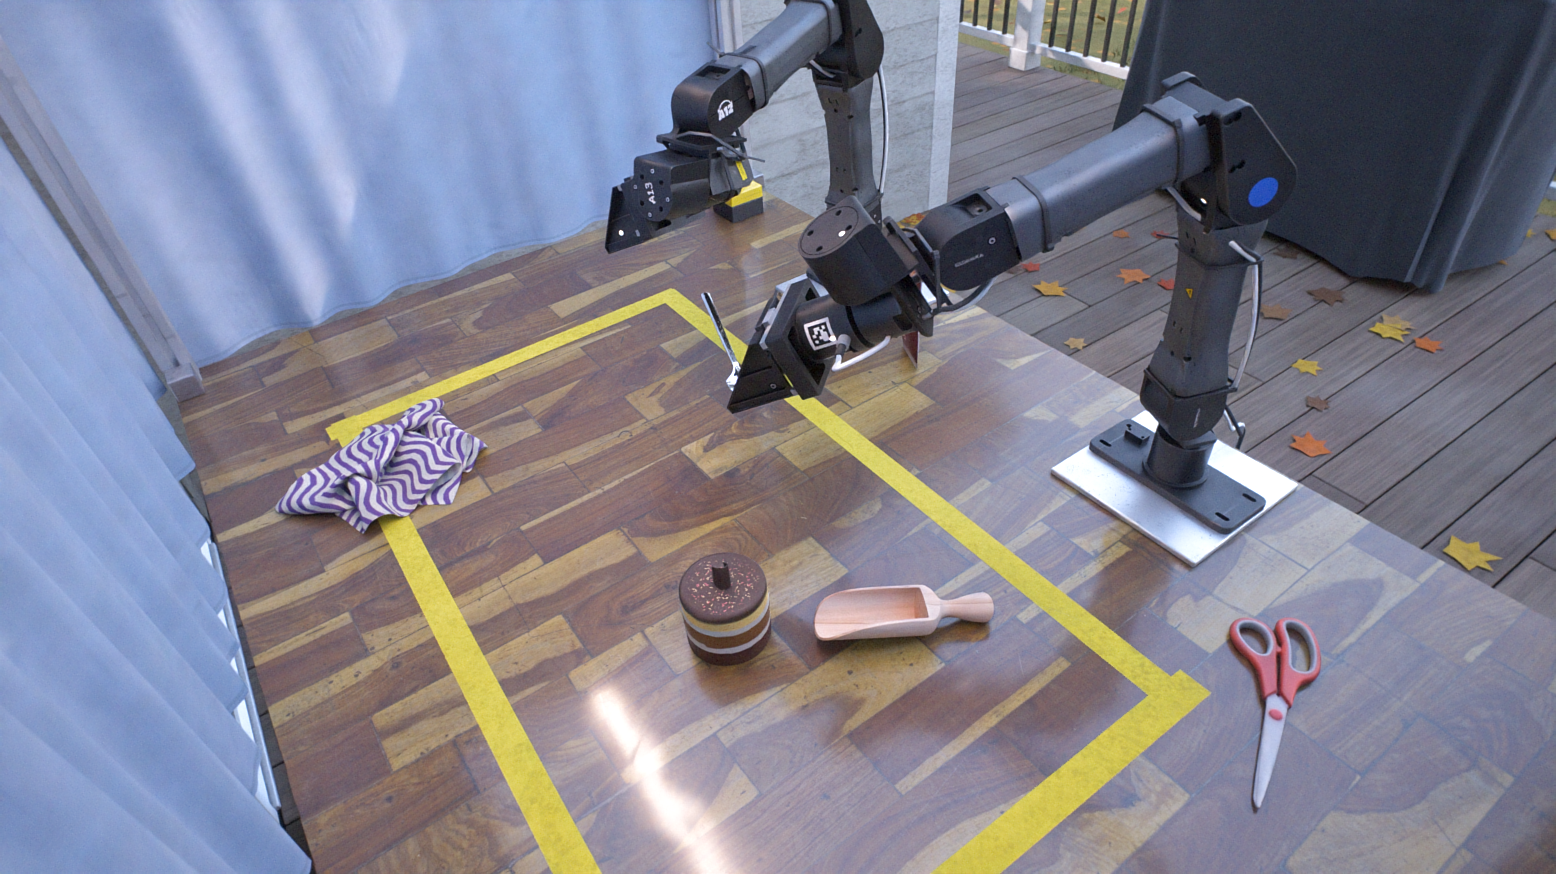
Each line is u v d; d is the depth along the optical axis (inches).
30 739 15.52
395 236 56.81
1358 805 28.32
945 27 120.31
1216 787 29.06
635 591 37.17
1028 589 35.94
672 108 38.14
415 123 53.68
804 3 40.31
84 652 20.35
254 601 38.03
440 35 52.27
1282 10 110.05
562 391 48.52
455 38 52.60
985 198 29.21
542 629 35.91
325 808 30.45
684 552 38.72
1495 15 91.82
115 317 47.45
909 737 31.19
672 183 36.28
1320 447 89.98
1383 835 27.56
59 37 42.38
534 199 60.17
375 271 56.71
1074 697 31.99
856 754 30.81
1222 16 117.33
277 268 52.80
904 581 36.69
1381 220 108.19
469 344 52.81
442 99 54.24
